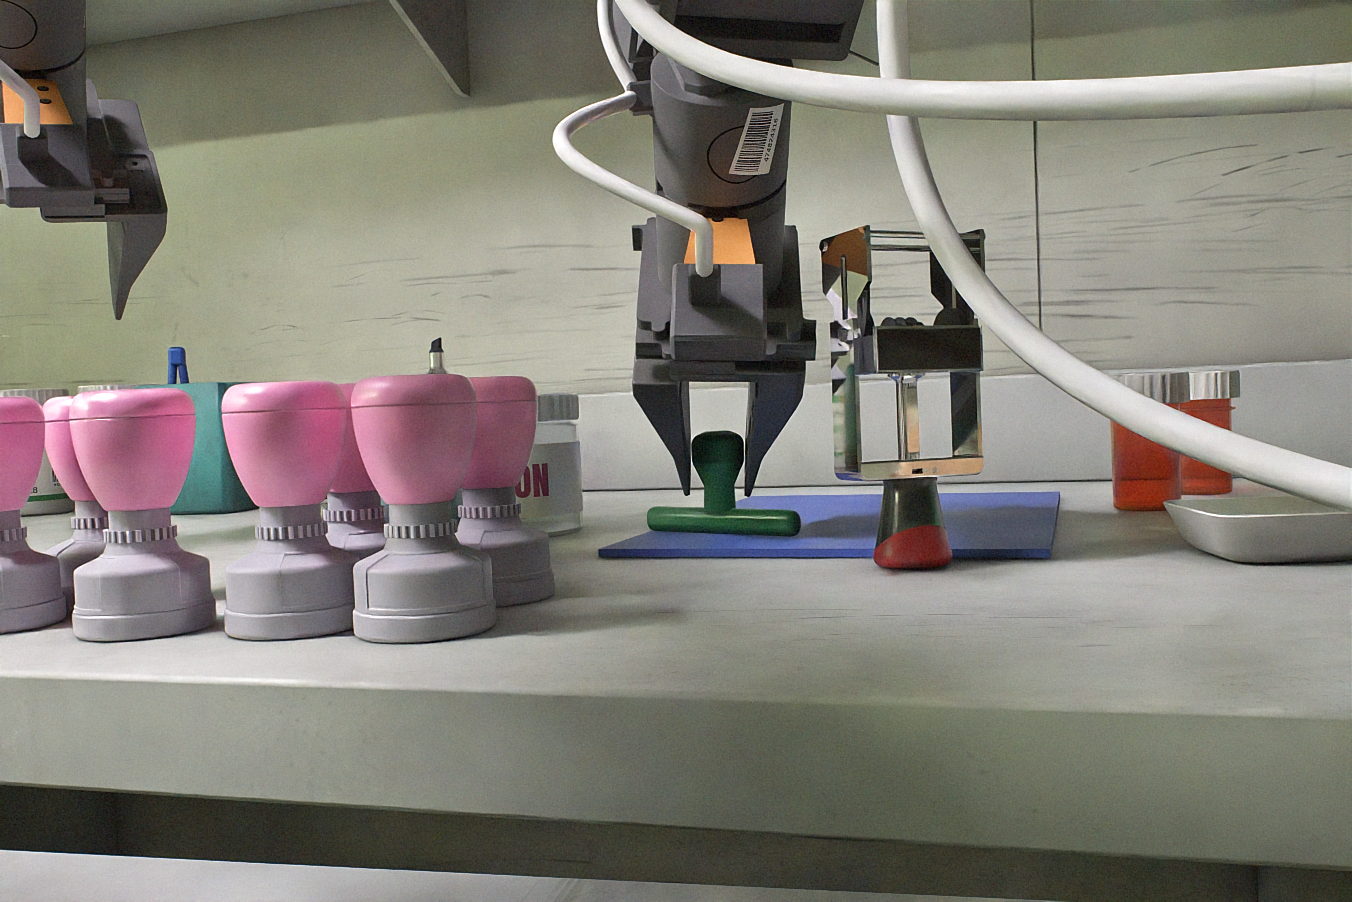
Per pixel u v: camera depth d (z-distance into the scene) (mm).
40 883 297
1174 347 846
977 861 856
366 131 1018
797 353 524
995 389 871
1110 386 204
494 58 981
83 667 350
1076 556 489
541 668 323
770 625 370
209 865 304
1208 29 829
